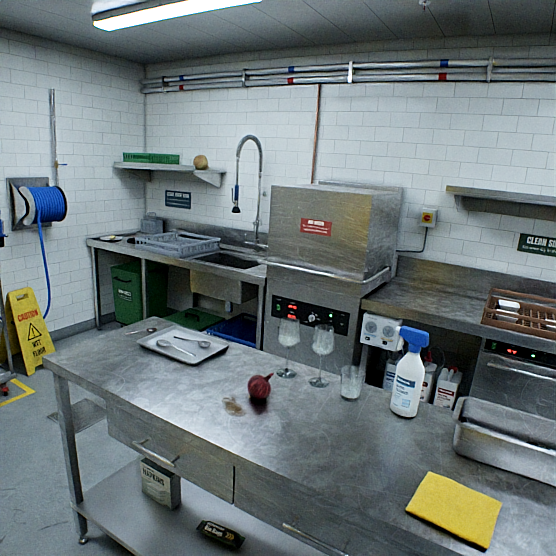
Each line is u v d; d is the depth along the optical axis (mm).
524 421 1090
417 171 2794
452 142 2637
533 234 2508
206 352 1575
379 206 2394
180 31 2784
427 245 2870
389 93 2771
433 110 2652
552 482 950
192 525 1597
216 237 3791
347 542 921
